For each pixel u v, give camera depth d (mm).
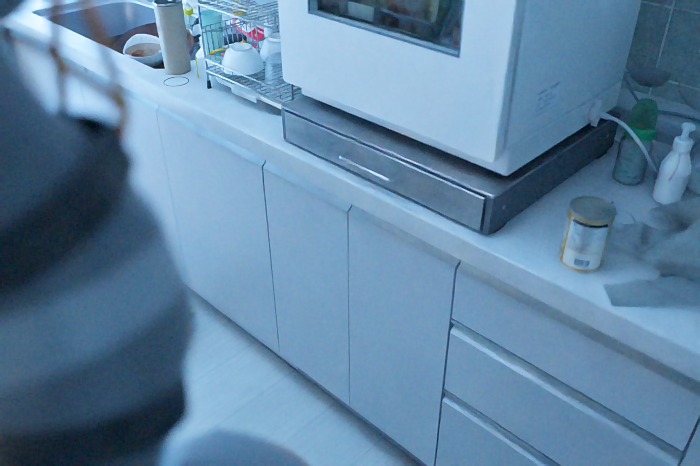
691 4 1437
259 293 1917
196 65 1836
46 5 2453
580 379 1180
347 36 1249
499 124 1089
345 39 1256
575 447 1261
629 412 1132
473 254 1209
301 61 1374
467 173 1224
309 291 1714
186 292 365
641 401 1104
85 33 2547
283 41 1387
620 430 1169
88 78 352
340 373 1779
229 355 2163
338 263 1566
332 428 1920
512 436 1380
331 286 1630
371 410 1746
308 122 1431
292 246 1680
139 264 323
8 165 266
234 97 1744
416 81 1175
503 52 1026
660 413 1087
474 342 1349
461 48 1078
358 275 1529
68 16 2478
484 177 1212
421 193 1276
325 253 1587
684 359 989
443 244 1254
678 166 1258
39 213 278
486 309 1275
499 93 1063
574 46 1174
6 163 266
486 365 1344
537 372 1268
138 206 333
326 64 1323
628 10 1282
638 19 1529
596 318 1073
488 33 1030
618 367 1108
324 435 1899
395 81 1211
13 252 276
